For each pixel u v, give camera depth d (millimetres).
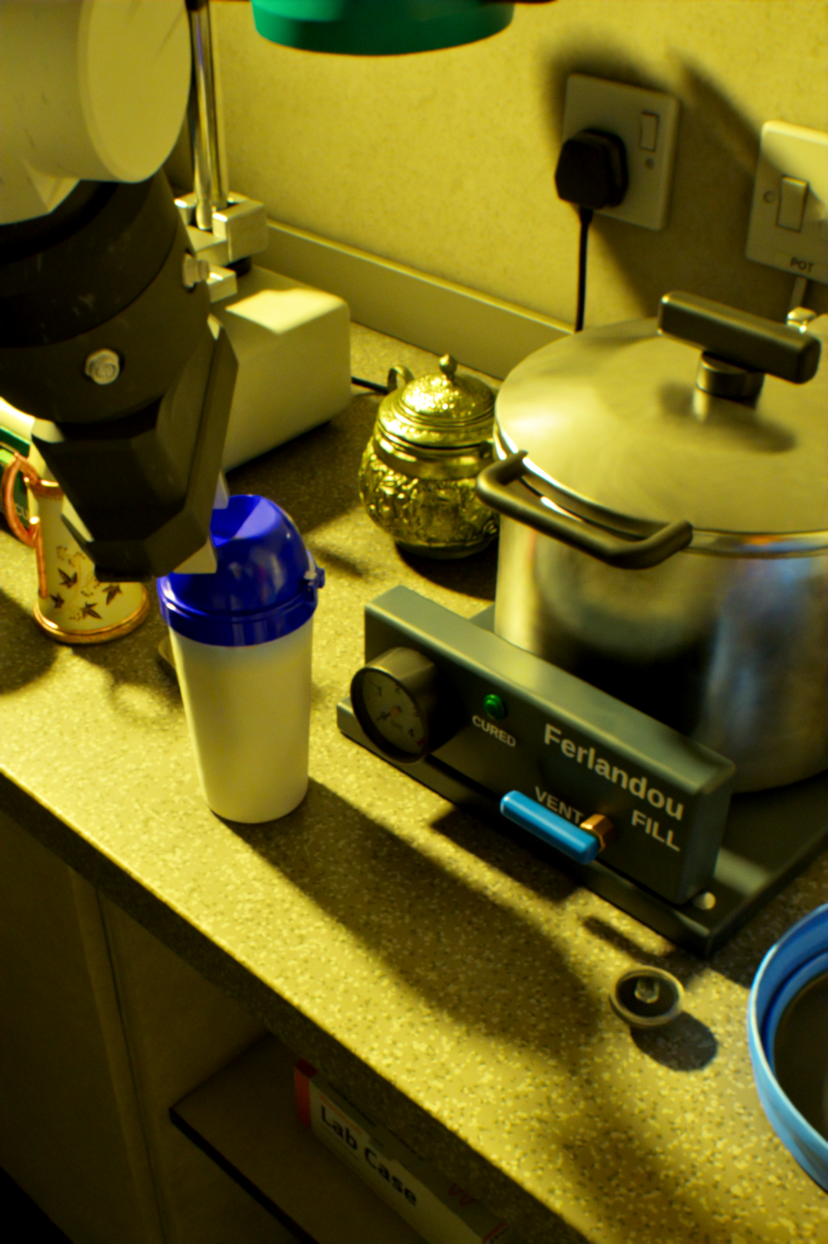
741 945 690
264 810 761
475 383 890
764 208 880
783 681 679
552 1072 644
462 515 893
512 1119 627
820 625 660
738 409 667
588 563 671
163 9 404
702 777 636
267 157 1198
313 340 1004
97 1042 1061
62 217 447
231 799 757
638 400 681
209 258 1014
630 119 917
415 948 701
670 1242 579
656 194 932
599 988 676
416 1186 986
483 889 727
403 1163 988
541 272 1047
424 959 696
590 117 939
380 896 728
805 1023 650
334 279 1195
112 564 571
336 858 749
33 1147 1365
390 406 902
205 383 574
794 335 643
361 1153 1034
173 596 681
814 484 631
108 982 1016
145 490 550
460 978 686
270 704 709
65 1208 1393
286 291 1026
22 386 501
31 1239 1621
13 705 857
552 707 679
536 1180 604
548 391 707
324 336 1009
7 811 841
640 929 701
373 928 712
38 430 538
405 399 892
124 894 771
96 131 388
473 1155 623
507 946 699
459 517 895
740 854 705
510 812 700
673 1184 598
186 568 645
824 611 654
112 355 487
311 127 1143
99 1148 1198
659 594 657
